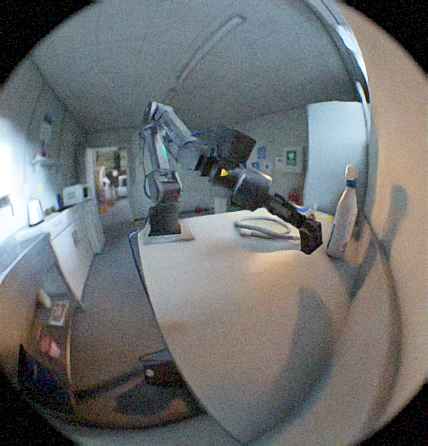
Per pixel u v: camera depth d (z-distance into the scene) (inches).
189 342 4.56
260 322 5.64
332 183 29.08
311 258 11.12
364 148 17.11
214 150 9.06
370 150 13.55
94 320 25.47
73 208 38.53
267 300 7.05
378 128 4.94
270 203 8.37
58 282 21.31
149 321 32.49
